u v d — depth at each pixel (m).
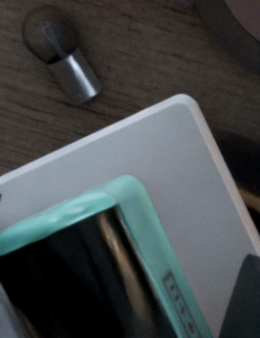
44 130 0.428
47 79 0.417
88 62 0.410
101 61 0.409
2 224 0.198
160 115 0.196
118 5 0.397
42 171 0.198
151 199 0.194
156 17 0.396
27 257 0.150
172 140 0.195
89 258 0.149
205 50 0.397
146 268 0.157
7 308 0.198
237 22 0.373
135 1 0.395
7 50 0.416
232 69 0.398
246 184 0.339
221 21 0.372
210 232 0.194
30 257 0.150
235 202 0.196
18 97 0.424
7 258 0.152
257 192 0.337
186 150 0.195
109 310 0.149
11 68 0.419
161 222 0.194
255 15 0.371
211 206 0.195
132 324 0.150
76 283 0.149
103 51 0.407
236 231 0.195
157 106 0.198
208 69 0.400
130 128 0.197
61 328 0.150
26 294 0.151
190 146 0.195
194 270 0.194
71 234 0.149
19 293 0.152
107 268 0.150
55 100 0.421
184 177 0.195
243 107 0.404
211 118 0.409
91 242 0.150
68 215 0.149
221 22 0.372
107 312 0.149
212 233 0.194
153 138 0.196
